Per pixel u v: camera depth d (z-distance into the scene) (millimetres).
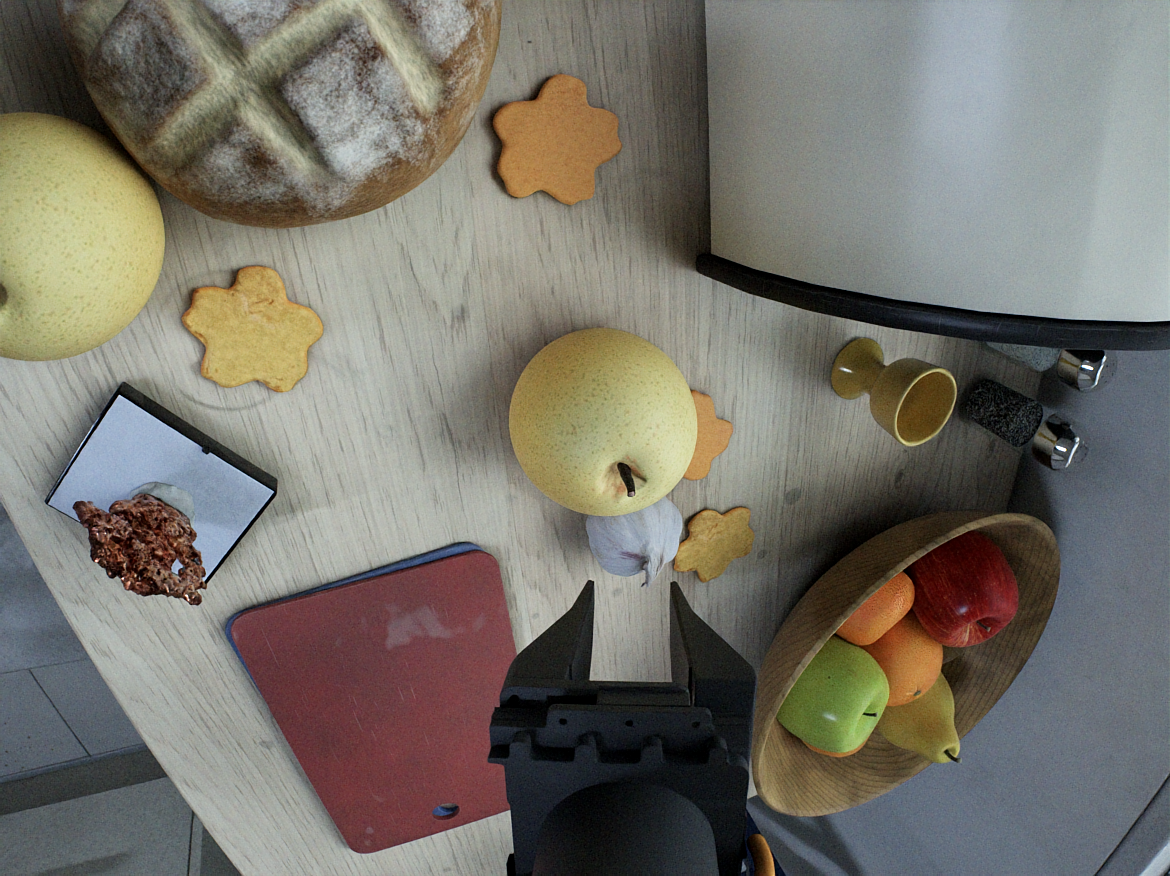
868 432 436
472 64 203
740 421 392
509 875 219
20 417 251
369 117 192
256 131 182
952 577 429
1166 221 207
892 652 452
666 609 440
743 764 199
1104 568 476
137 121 175
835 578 413
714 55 276
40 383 249
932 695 485
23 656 574
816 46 232
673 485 296
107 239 185
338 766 391
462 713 407
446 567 355
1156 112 191
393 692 380
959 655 543
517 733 204
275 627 333
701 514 409
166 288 254
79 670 1072
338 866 447
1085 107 195
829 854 1001
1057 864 558
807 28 232
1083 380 368
